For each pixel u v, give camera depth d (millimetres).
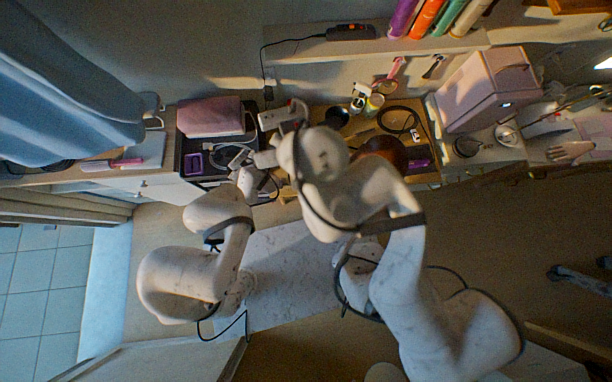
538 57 936
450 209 1744
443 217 1726
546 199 1776
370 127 1075
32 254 1615
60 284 1565
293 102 335
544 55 926
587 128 1086
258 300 883
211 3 603
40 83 444
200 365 1118
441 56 837
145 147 924
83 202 1316
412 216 265
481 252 1661
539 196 1781
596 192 1797
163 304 392
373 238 953
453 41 663
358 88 924
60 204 1185
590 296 1591
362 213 265
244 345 1384
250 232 472
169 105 1007
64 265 1598
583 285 1447
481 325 272
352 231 260
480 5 572
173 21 641
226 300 602
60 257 1611
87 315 1512
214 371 1020
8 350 1456
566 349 1501
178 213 1707
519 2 687
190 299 426
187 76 849
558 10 572
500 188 1795
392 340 1501
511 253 1662
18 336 1478
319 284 902
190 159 956
